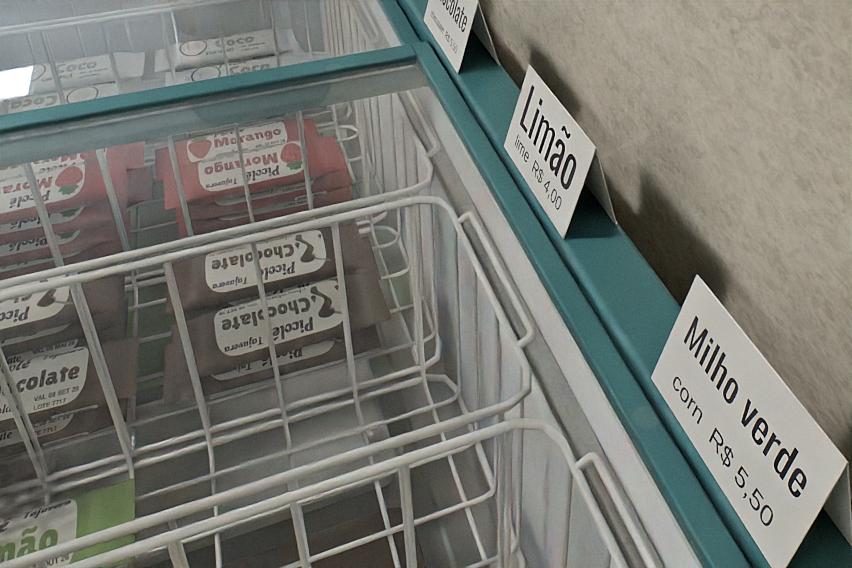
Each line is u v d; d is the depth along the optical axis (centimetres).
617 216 66.0
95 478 64.3
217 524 41.2
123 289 77.1
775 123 44.4
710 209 52.3
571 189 49.2
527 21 78.4
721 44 48.1
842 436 43.4
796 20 41.4
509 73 86.1
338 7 103.6
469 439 45.2
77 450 100.2
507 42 85.0
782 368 47.6
